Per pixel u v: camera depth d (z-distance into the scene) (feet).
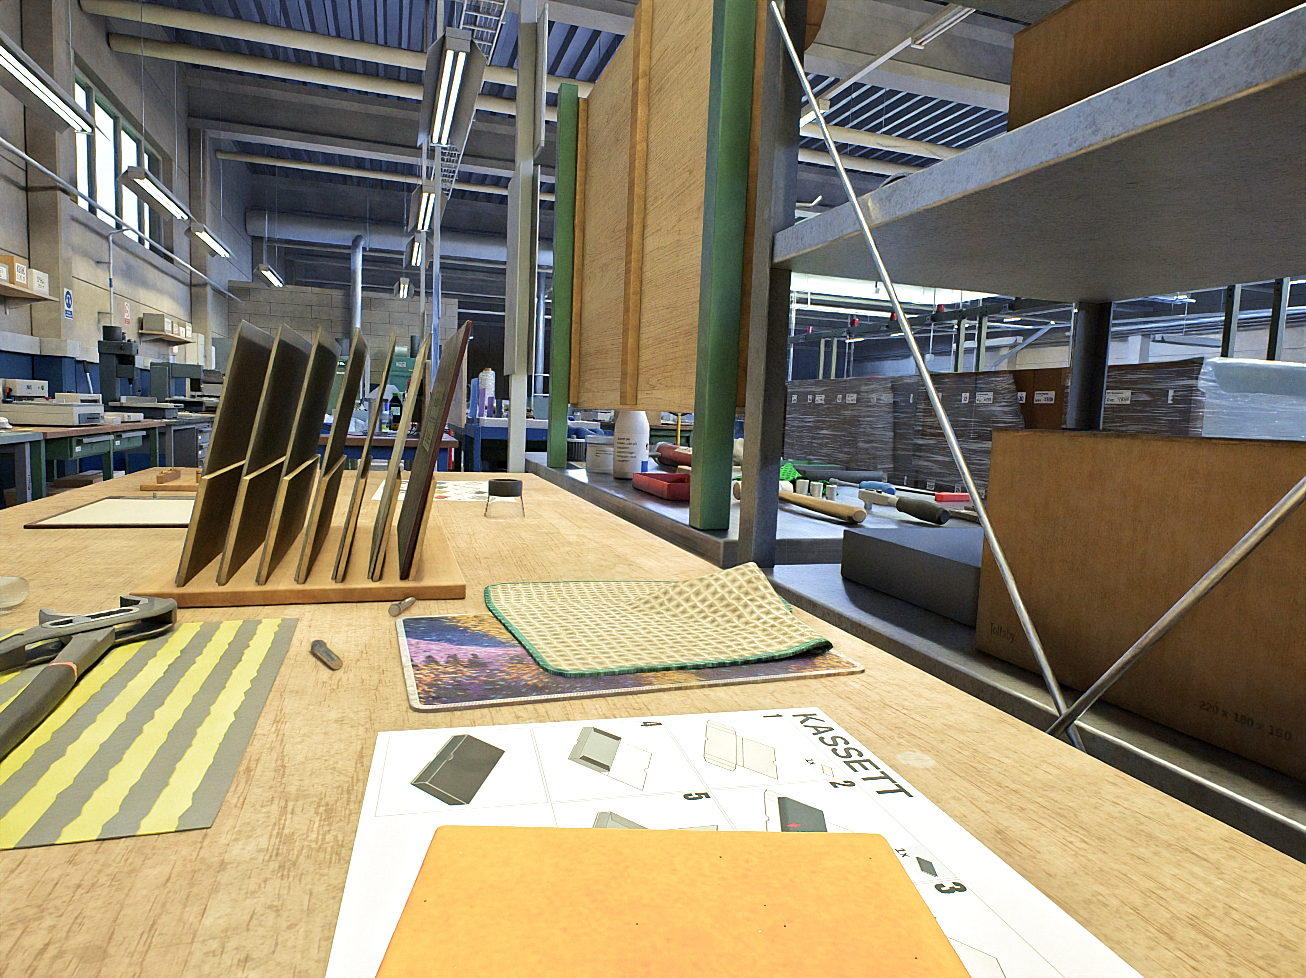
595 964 0.264
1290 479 1.217
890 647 1.942
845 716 1.217
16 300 17.131
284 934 0.669
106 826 0.817
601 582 2.054
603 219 5.332
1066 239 2.066
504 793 0.925
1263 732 1.251
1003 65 26.010
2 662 1.219
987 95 25.745
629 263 4.512
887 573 2.372
